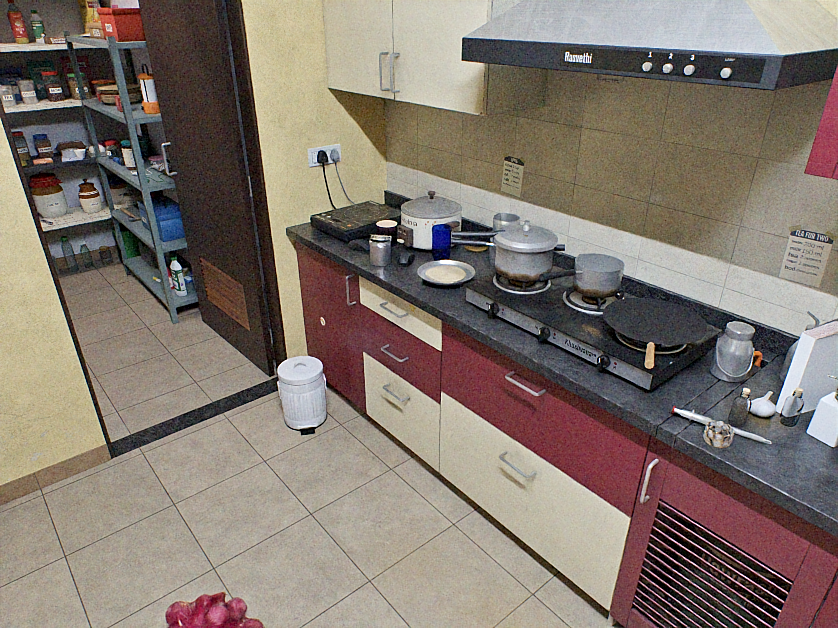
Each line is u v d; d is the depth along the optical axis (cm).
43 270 218.3
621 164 198.4
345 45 243.7
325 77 261.7
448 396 220.5
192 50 262.3
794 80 120.3
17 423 232.1
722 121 169.5
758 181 167.0
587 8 149.3
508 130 231.6
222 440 274.0
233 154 264.7
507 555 216.5
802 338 141.0
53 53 400.2
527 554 216.8
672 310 174.1
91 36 342.9
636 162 193.9
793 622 138.0
